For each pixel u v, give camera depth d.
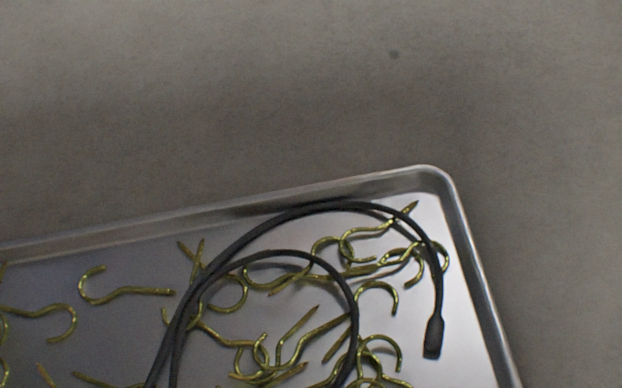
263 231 0.618
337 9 0.752
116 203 0.646
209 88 0.708
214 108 0.694
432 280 0.582
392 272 0.589
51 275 0.611
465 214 0.594
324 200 0.624
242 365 0.557
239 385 0.549
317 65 0.713
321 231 0.614
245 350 0.563
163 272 0.605
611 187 0.615
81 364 0.567
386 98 0.684
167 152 0.671
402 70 0.701
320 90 0.696
